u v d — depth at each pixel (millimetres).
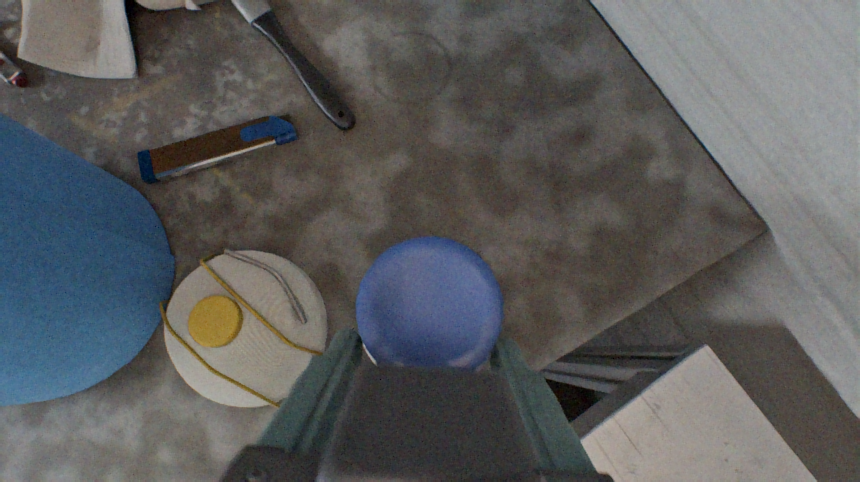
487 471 61
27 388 272
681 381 346
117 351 315
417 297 186
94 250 269
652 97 391
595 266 356
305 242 361
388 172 375
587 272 355
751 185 360
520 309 348
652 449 335
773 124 318
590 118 386
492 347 181
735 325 466
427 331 183
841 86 267
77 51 399
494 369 194
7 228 213
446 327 183
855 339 345
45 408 332
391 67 399
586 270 355
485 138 382
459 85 395
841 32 253
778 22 281
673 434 337
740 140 349
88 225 266
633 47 400
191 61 402
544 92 393
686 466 332
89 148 382
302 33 408
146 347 342
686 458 333
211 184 374
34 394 287
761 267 394
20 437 328
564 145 381
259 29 399
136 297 311
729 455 333
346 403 77
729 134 355
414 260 190
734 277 431
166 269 343
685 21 340
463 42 405
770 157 333
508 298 350
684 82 369
